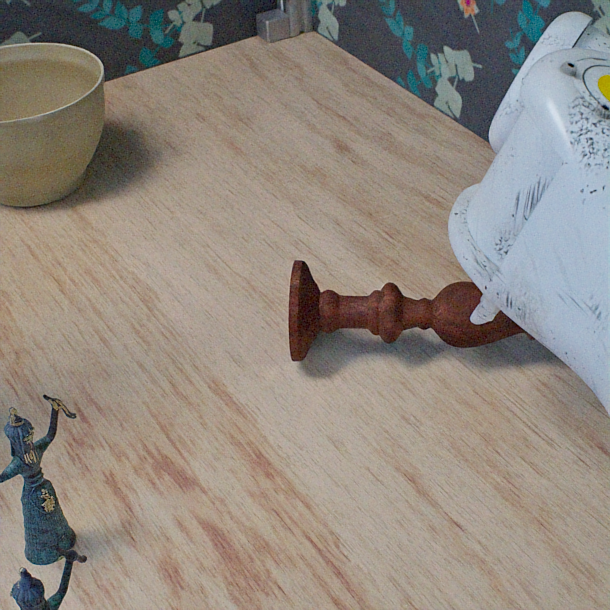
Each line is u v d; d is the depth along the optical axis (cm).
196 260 102.3
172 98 126.5
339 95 125.0
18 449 71.3
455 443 82.9
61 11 123.5
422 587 73.1
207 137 119.3
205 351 92.4
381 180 111.1
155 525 78.4
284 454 83.0
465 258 52.3
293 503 79.3
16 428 70.5
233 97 125.9
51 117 102.5
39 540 75.3
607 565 73.7
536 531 76.2
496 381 87.9
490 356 90.2
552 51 54.3
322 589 73.4
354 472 81.2
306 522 77.9
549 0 100.3
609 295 45.1
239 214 107.7
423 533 76.6
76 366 91.8
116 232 106.5
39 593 60.9
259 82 128.3
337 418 85.6
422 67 120.9
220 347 92.7
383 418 85.4
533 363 89.3
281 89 126.8
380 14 124.2
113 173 114.7
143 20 129.1
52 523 75.1
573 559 74.2
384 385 88.2
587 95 47.9
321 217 106.6
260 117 122.1
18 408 88.3
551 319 47.9
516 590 72.6
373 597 72.7
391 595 72.8
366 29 127.7
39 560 76.0
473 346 87.7
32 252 104.6
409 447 82.9
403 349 91.4
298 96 125.3
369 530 77.0
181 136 119.8
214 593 73.6
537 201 49.5
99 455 83.9
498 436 83.3
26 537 75.7
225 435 84.8
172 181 112.9
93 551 76.9
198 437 84.8
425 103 122.6
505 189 50.7
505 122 55.7
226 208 108.7
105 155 117.6
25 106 116.5
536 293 48.5
